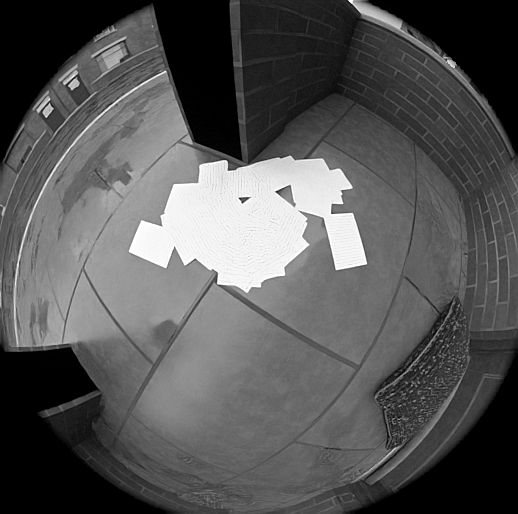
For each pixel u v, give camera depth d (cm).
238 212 41.0
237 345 33.7
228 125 33.5
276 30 10.5
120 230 39.8
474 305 26.6
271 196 42.3
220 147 44.0
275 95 30.0
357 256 38.9
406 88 30.8
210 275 37.3
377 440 22.6
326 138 49.5
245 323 35.0
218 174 44.0
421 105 32.6
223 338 34.0
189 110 33.0
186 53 13.9
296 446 25.3
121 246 38.6
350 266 38.2
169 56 14.4
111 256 37.8
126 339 32.4
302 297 36.5
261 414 29.1
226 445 25.3
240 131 33.8
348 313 35.6
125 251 38.3
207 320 34.9
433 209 44.7
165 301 35.6
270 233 39.7
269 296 36.5
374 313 35.5
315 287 37.1
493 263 19.5
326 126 51.7
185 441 24.6
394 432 17.3
